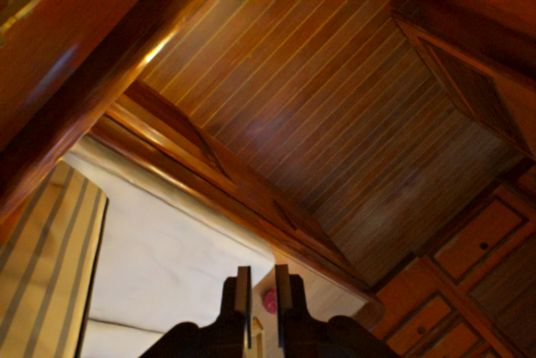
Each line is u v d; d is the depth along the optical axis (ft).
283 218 4.437
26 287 1.224
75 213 1.705
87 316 1.357
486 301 7.645
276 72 4.777
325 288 4.803
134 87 3.510
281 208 4.596
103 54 0.959
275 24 4.440
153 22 0.903
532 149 5.307
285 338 0.591
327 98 5.329
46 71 0.978
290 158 5.627
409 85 5.865
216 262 3.072
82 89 0.942
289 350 0.549
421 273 8.322
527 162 8.439
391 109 5.974
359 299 5.330
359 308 5.471
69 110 0.936
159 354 0.572
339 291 4.986
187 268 2.960
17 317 1.124
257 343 4.711
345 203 6.724
